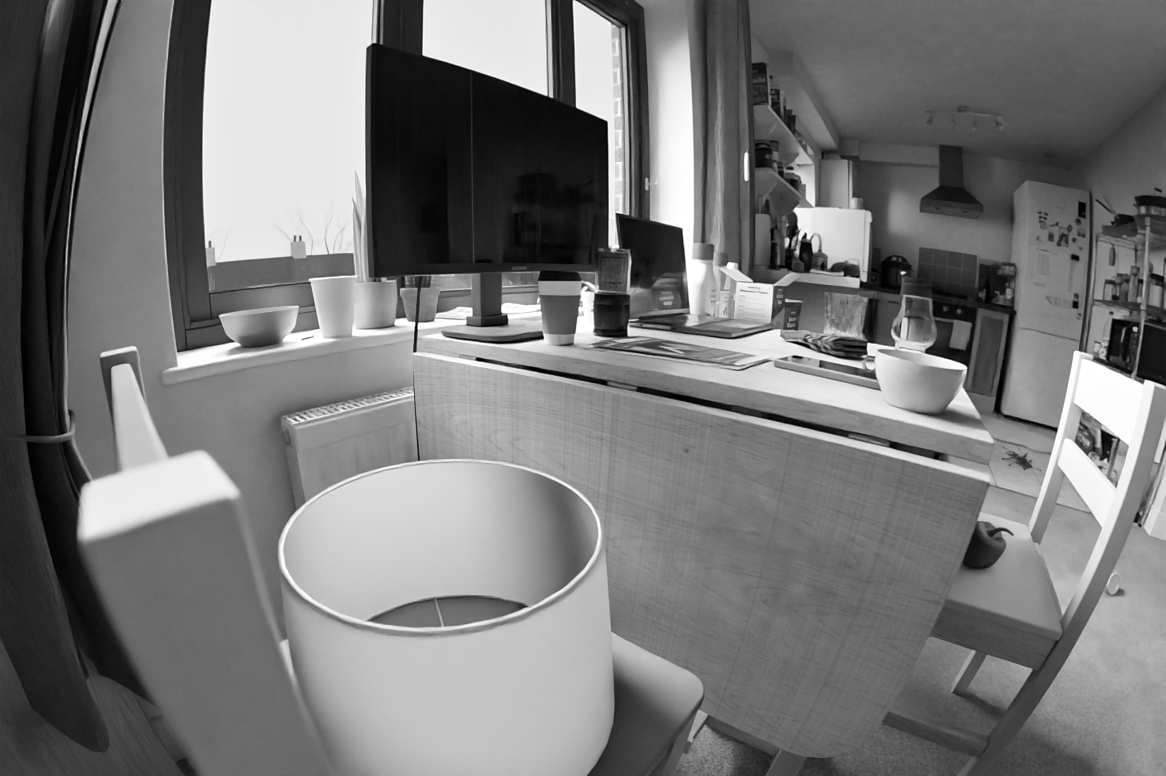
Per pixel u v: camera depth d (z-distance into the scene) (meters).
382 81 0.516
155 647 0.075
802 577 0.422
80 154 0.423
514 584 0.589
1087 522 1.223
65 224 0.364
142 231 0.556
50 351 0.407
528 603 0.594
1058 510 1.374
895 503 0.344
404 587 0.583
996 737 0.437
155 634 0.075
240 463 0.753
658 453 0.518
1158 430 0.248
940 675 0.808
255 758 0.095
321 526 0.453
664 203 1.820
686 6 1.461
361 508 0.499
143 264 0.570
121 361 0.319
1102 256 1.691
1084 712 0.508
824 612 0.408
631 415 0.533
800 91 2.389
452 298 1.255
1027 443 2.119
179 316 0.784
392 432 0.860
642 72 1.655
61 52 0.299
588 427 0.581
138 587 0.072
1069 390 0.526
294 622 0.313
